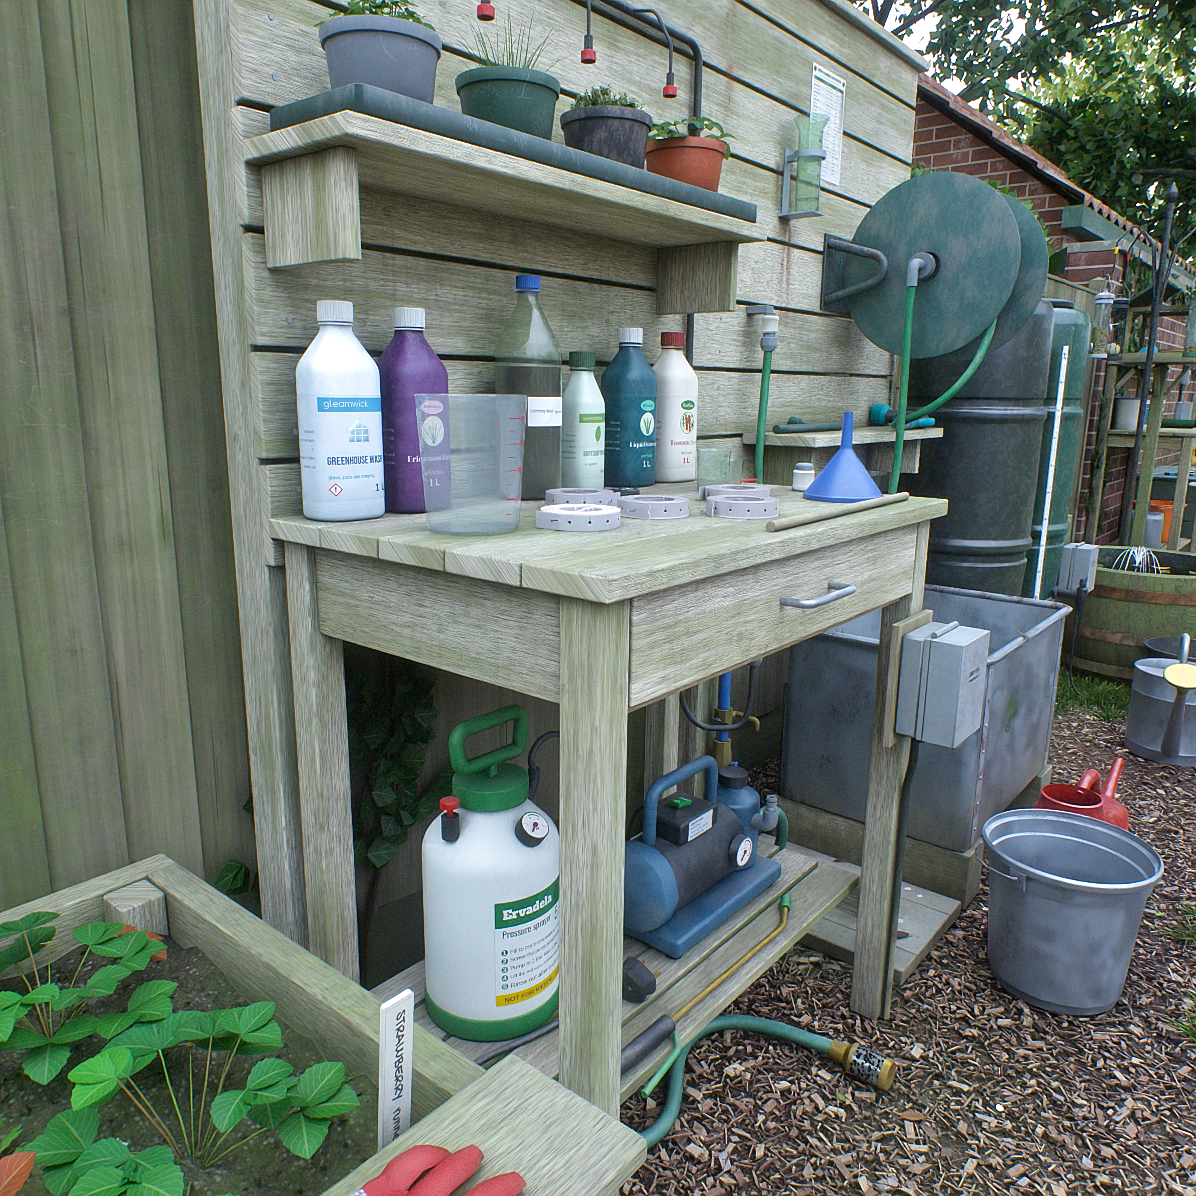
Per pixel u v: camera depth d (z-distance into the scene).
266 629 1.145
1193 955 1.725
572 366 1.372
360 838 1.475
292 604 1.107
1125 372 5.070
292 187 0.989
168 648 1.213
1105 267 4.652
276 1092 0.694
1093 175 9.058
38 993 0.830
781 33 1.773
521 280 1.254
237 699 1.295
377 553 0.967
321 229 0.969
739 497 1.200
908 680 1.331
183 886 1.063
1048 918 1.517
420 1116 0.794
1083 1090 1.399
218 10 1.001
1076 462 4.802
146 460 1.156
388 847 1.501
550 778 1.865
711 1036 1.507
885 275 1.959
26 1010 0.810
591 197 1.167
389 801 1.497
